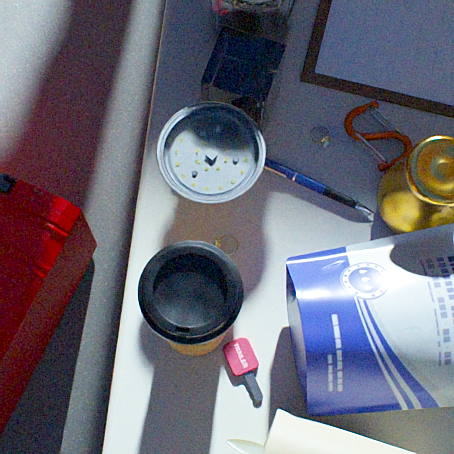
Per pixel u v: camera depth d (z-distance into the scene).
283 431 0.788
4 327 1.382
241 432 0.860
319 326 0.797
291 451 0.779
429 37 0.967
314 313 0.799
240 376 0.874
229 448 0.856
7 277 1.403
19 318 1.396
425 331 0.810
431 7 0.977
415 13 0.975
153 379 0.873
